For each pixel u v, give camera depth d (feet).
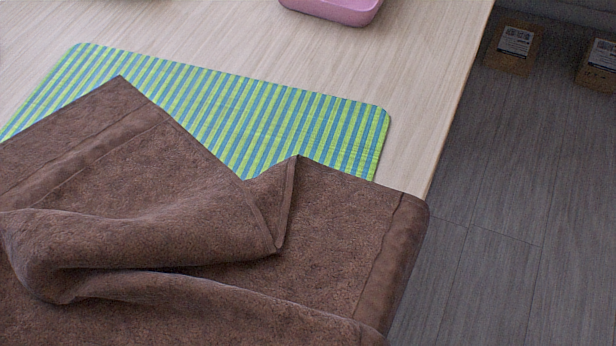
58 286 1.333
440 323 4.367
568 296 4.490
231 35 1.963
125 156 1.614
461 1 2.064
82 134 1.667
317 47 1.921
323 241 1.440
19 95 1.798
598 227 4.870
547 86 5.905
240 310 1.294
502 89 5.885
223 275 1.393
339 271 1.394
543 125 5.579
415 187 1.565
